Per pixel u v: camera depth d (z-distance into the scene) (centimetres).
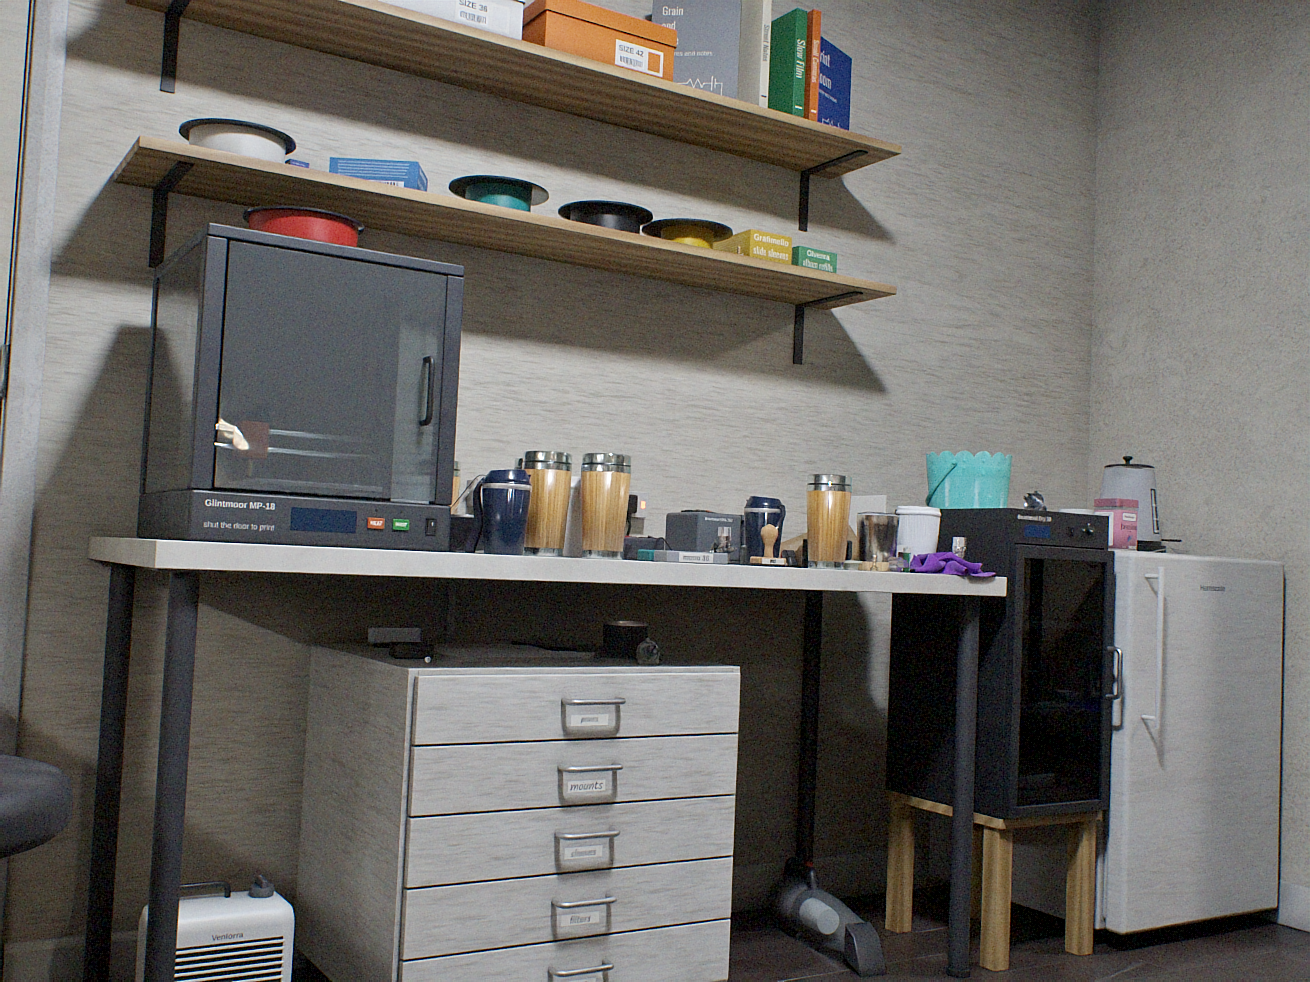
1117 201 354.4
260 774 235.9
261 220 206.7
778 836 297.8
